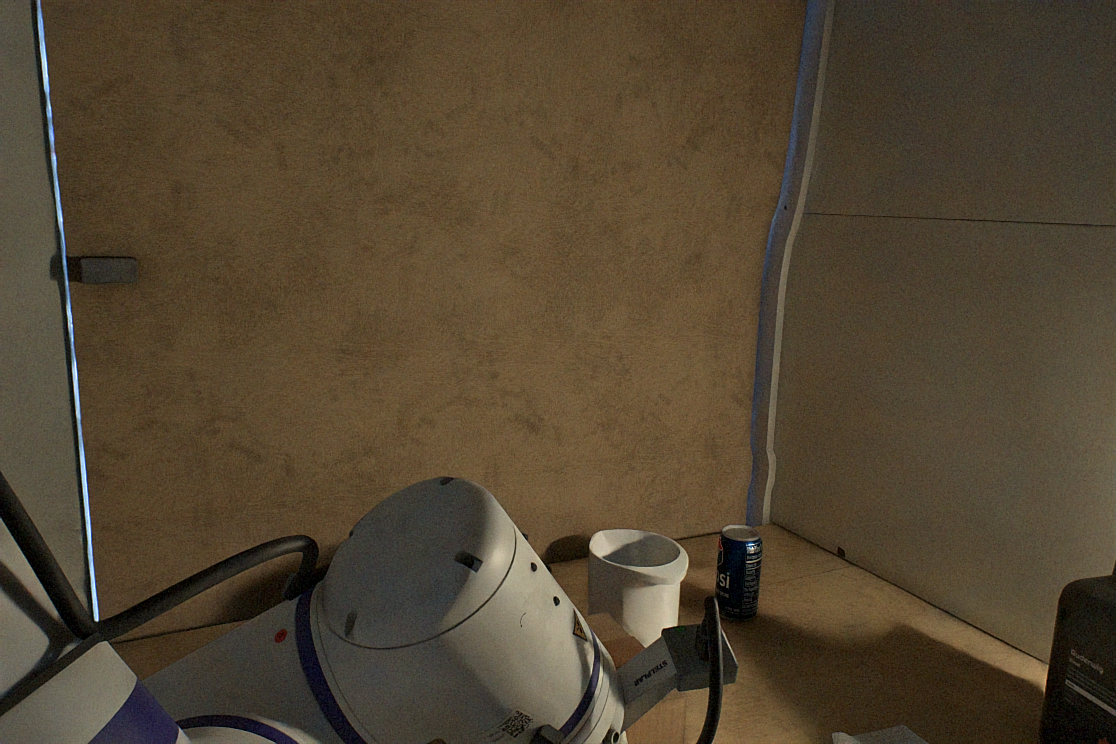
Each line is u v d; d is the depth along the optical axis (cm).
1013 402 110.6
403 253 120.0
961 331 116.8
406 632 38.2
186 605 116.3
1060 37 102.0
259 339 114.4
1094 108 99.0
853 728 94.7
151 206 103.7
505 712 42.1
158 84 99.6
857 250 132.5
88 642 29.8
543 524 139.2
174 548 113.6
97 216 101.9
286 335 115.8
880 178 127.6
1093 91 98.9
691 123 132.4
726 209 140.8
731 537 116.1
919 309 122.8
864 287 131.8
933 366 121.3
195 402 112.3
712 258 143.9
